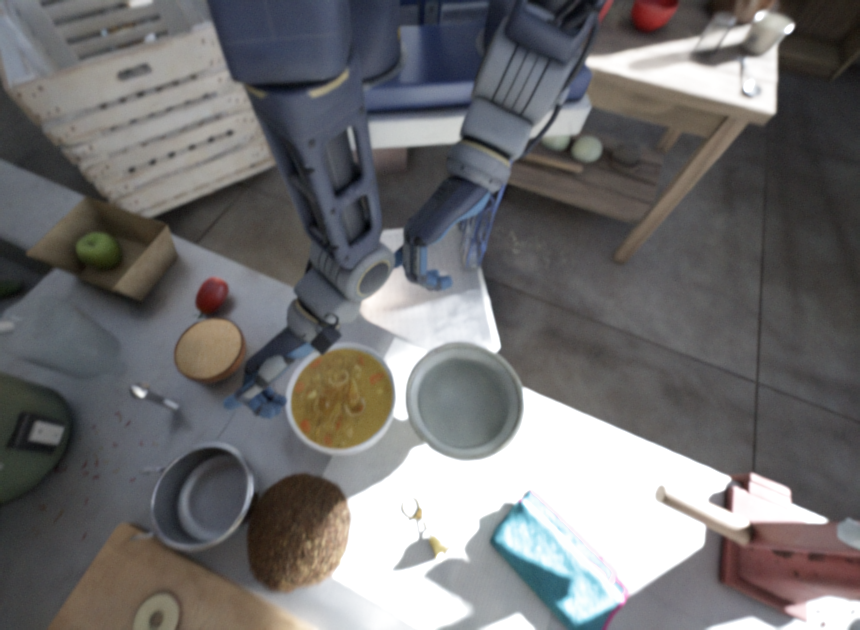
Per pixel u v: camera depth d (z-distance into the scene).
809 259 1.844
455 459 0.470
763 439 1.453
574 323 1.681
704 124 1.234
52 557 0.525
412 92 0.553
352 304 0.426
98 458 0.585
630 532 0.540
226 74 1.568
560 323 1.681
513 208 1.992
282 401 0.490
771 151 2.198
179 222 1.943
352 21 0.494
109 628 0.474
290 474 0.575
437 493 0.562
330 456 0.587
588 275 1.799
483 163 0.353
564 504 0.556
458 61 0.570
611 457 0.587
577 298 1.740
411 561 0.523
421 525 0.543
